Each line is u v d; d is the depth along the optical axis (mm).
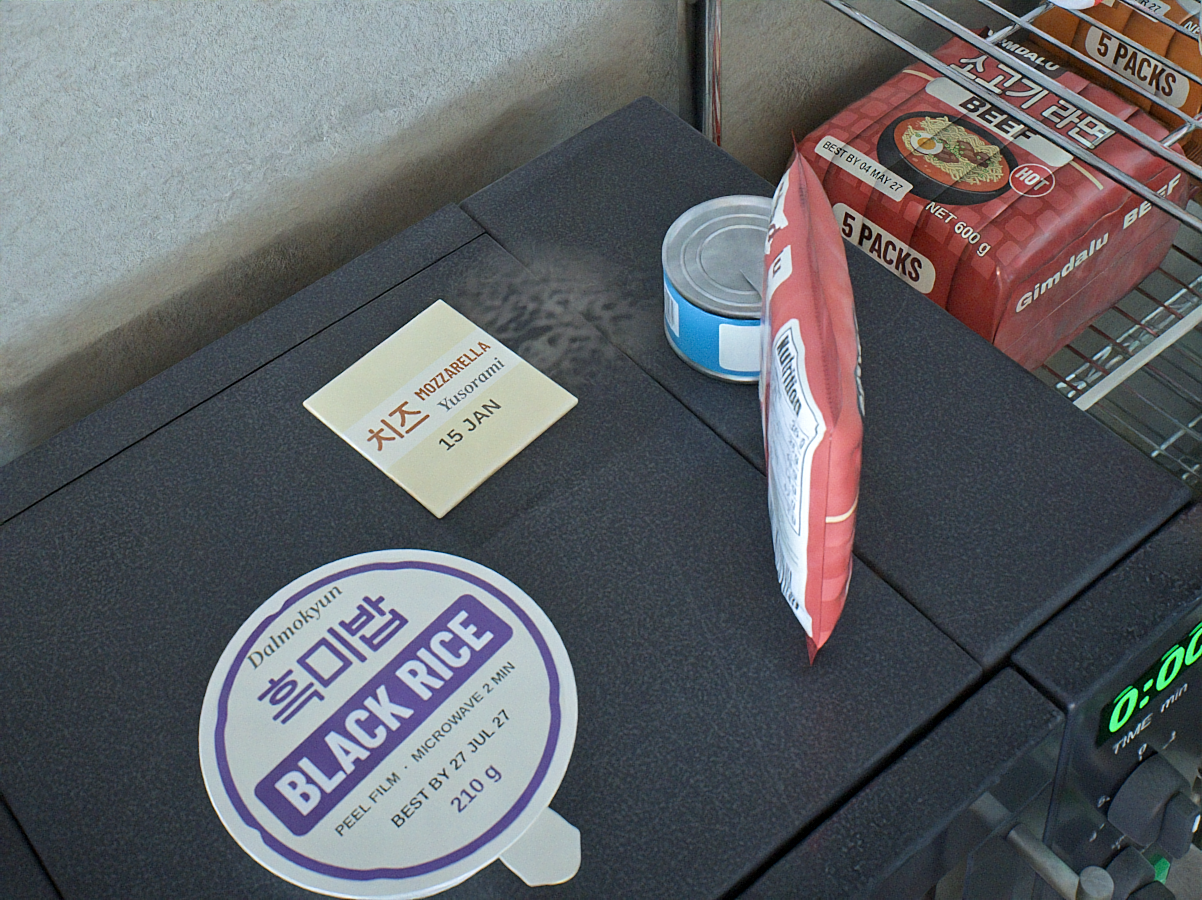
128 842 740
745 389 888
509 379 899
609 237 972
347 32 1004
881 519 827
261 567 832
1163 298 1907
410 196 1103
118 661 802
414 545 835
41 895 726
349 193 1068
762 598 801
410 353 916
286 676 738
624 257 960
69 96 908
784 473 726
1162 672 801
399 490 858
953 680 766
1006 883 810
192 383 917
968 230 1155
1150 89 1313
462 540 835
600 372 903
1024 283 1146
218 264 1029
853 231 1217
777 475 740
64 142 919
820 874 712
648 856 719
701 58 1120
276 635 753
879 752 745
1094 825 852
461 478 856
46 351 980
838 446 688
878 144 1216
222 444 887
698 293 876
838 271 742
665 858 718
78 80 906
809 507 714
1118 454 845
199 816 745
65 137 918
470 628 748
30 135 904
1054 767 774
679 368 901
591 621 799
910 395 878
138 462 883
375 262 971
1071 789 804
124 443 892
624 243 968
